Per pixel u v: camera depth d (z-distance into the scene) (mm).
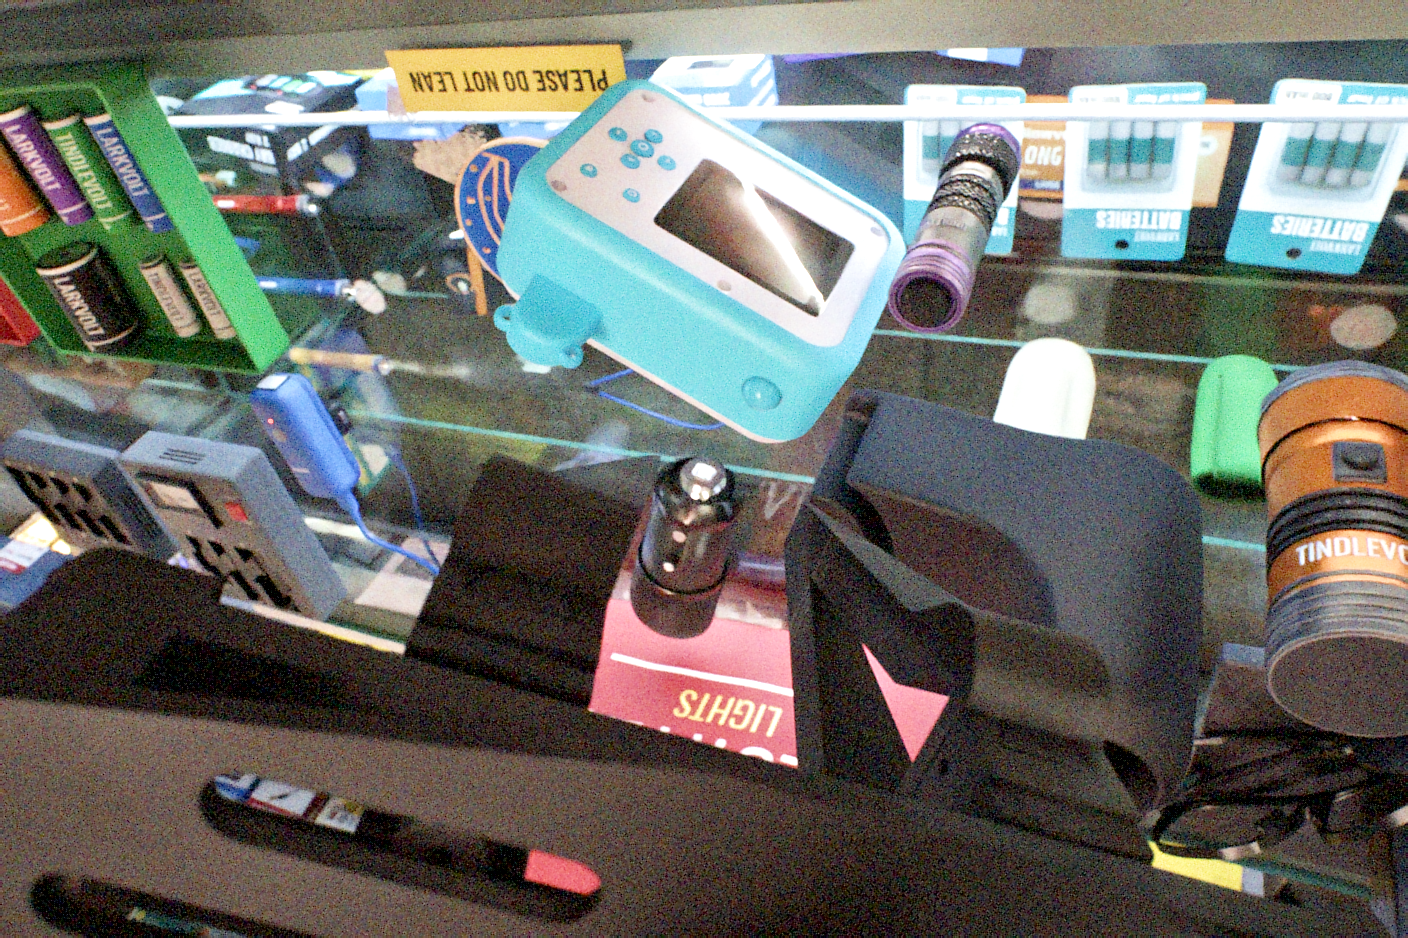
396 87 409
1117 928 79
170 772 73
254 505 659
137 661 81
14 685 72
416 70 399
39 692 71
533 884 108
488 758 72
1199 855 447
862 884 77
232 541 699
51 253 561
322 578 725
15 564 2580
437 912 78
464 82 393
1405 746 389
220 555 728
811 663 164
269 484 669
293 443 562
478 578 107
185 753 72
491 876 104
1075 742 119
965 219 284
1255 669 420
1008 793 106
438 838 94
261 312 540
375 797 74
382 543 640
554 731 91
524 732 74
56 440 772
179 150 482
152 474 674
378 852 79
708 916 79
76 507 807
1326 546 281
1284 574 288
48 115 505
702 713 528
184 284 559
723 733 513
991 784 107
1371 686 265
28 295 602
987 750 110
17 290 596
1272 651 274
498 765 73
